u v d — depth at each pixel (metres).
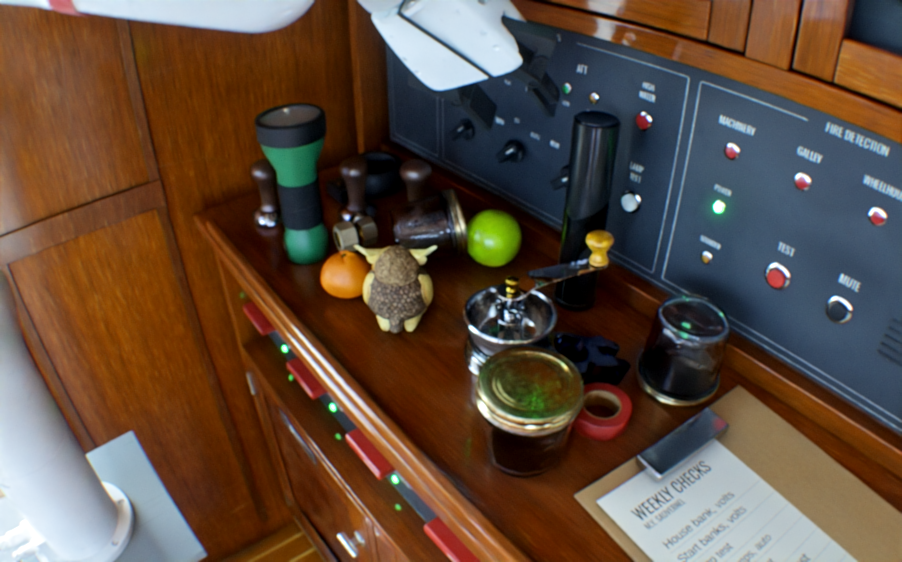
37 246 0.760
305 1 0.340
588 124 0.571
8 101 0.658
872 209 0.435
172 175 0.865
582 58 0.639
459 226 0.725
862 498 0.445
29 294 0.783
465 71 0.494
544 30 0.461
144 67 0.765
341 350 0.635
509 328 0.605
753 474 0.482
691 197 0.591
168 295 0.946
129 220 0.849
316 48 0.926
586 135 0.575
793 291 0.527
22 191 0.720
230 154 0.914
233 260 0.760
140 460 0.660
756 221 0.537
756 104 0.495
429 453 0.522
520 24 0.460
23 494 0.461
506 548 0.421
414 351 0.634
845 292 0.480
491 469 0.507
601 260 0.588
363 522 0.790
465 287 0.728
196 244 0.942
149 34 0.749
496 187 0.842
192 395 1.061
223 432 1.146
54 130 0.718
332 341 0.647
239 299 0.981
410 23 0.437
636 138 0.621
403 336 0.654
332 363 0.589
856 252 0.460
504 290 0.586
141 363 0.962
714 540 0.429
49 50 0.667
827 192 0.467
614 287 0.704
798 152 0.478
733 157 0.532
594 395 0.561
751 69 0.441
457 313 0.687
